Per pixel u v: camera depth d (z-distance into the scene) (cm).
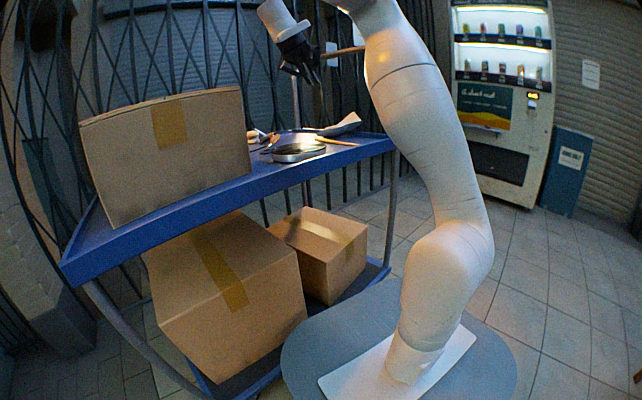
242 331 46.0
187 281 41.6
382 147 53.3
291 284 52.8
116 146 20.3
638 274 45.5
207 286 40.4
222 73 263.9
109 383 45.5
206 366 40.8
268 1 35.3
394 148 58.5
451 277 19.3
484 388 28.4
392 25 20.1
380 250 120.5
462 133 20.0
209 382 45.4
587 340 40.8
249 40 266.1
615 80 58.2
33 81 75.1
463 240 20.3
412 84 18.5
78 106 130.3
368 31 23.3
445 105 18.6
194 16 197.3
